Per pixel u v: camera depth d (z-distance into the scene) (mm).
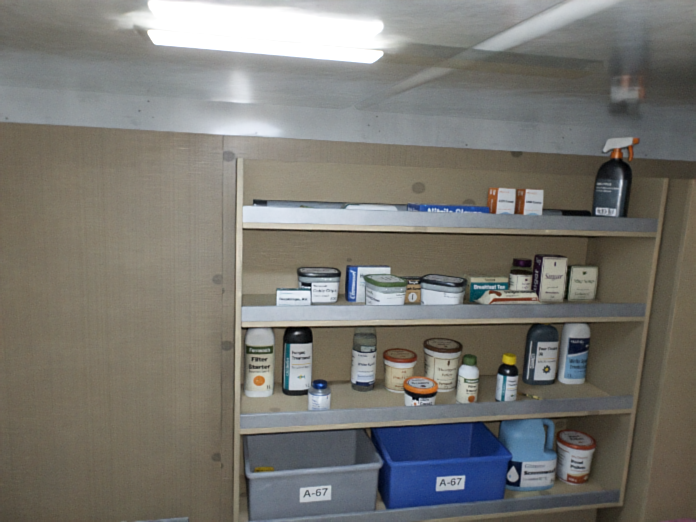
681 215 1587
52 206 1583
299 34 784
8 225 1568
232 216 1701
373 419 1555
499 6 612
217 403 1785
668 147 2011
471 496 1697
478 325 1927
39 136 1545
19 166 1548
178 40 769
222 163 1658
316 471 1563
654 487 1710
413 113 1768
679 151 2023
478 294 1766
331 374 1847
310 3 633
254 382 1674
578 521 1835
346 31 755
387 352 1806
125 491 1773
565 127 1914
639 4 583
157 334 1707
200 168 1648
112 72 1209
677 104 1301
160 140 1611
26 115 1569
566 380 1909
